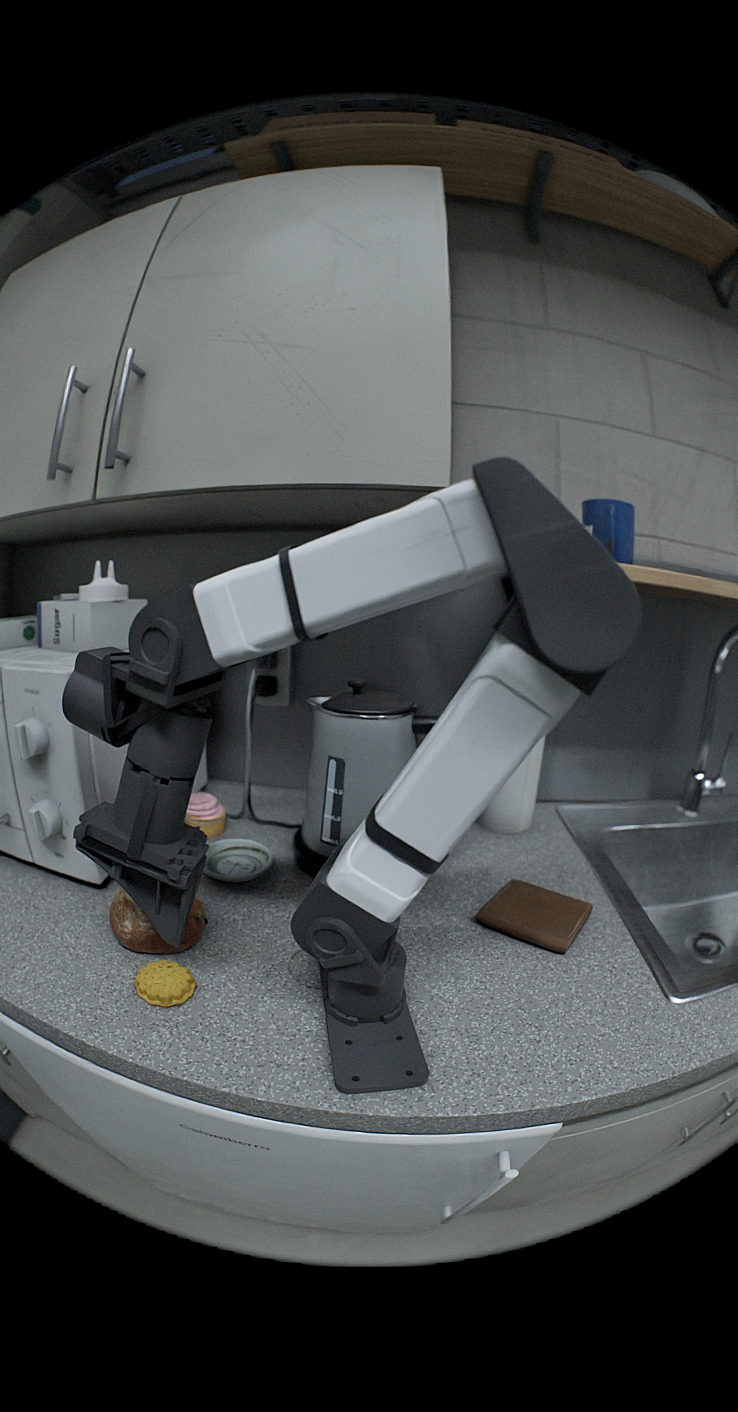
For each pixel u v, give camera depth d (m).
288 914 0.487
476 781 0.277
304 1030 0.319
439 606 0.775
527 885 0.524
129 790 0.315
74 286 0.435
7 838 0.467
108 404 0.476
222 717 0.838
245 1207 0.361
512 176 0.460
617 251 0.601
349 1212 0.317
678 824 0.690
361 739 0.541
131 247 0.419
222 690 0.829
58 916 0.404
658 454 0.698
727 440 0.671
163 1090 0.264
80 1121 0.320
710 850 0.687
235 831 0.670
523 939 0.439
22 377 0.468
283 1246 0.288
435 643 0.786
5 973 0.289
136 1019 0.295
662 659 0.756
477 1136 0.241
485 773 0.275
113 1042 0.260
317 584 0.277
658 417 0.683
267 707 0.827
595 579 0.225
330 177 0.380
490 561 0.247
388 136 0.364
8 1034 0.276
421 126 0.314
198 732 0.330
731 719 0.760
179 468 0.481
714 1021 0.261
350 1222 0.344
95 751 0.470
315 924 0.297
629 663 0.763
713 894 0.694
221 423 0.469
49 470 0.448
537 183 0.458
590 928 0.453
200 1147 0.278
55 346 0.457
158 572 0.802
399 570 0.266
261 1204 0.338
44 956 0.335
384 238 0.407
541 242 0.623
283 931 0.456
